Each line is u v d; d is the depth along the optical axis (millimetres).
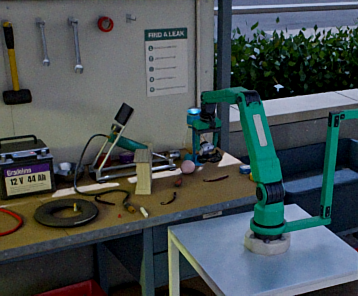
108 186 2742
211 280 2220
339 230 3316
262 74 4173
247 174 2948
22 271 3015
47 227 2379
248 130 2319
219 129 2726
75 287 3003
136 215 2508
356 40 4480
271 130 3505
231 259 2341
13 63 2545
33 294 3095
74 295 3015
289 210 2743
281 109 3562
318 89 4423
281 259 2361
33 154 2549
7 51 2565
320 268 2318
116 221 2453
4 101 2594
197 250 2387
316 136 3706
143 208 2540
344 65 4532
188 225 2566
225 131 3250
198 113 2928
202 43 3031
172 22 2906
